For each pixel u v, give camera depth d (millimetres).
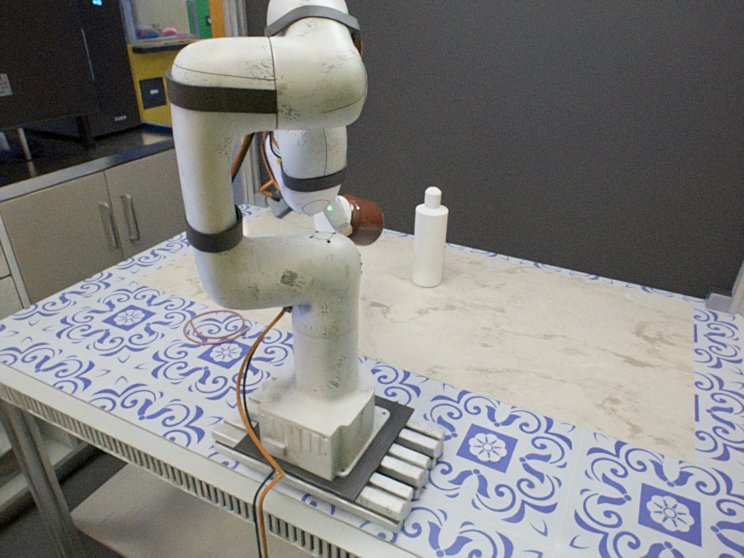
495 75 1151
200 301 1099
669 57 1001
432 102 1238
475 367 932
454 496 698
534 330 1036
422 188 1342
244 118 473
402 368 925
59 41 1334
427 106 1247
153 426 793
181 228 1766
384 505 636
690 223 1104
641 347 996
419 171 1326
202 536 1222
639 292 1175
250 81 456
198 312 1065
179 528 1238
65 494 1588
